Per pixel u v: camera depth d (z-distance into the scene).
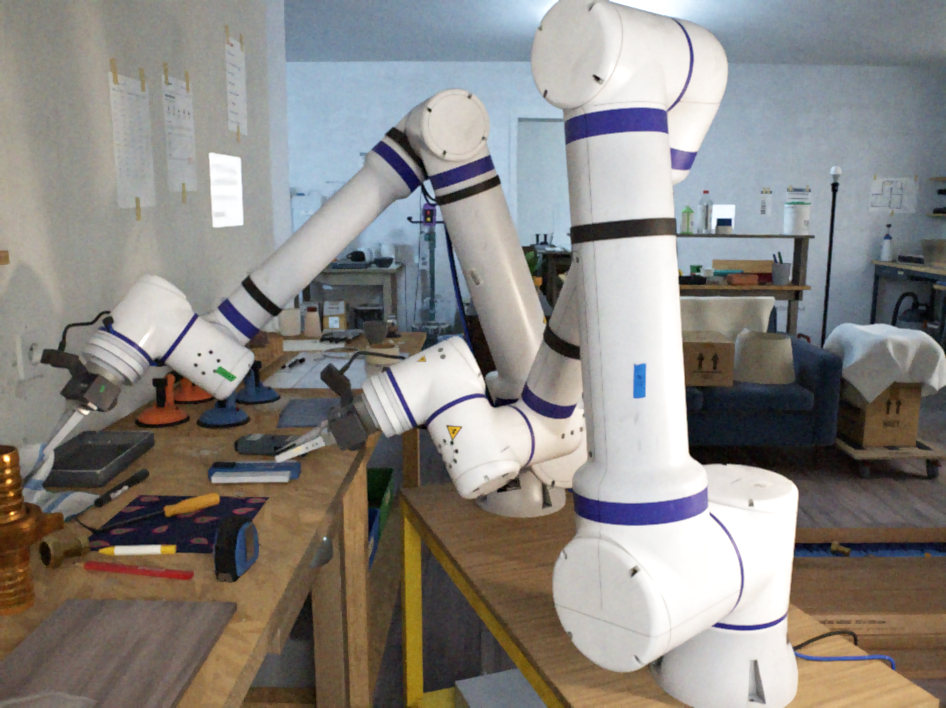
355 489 1.726
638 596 0.861
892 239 6.968
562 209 11.018
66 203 1.576
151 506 1.233
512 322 1.445
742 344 4.115
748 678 1.025
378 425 1.201
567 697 1.067
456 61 6.738
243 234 2.734
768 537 1.003
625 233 0.866
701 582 0.902
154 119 1.991
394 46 6.090
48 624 0.865
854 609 1.779
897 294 7.055
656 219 0.870
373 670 1.957
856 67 6.709
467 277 1.452
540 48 0.887
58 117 1.540
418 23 5.305
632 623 0.872
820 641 1.201
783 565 1.026
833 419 3.959
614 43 0.821
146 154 1.944
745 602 0.996
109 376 1.262
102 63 1.714
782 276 4.779
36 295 1.472
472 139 1.350
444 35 5.688
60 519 0.927
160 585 0.979
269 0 3.016
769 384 4.023
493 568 1.450
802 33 5.495
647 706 1.046
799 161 6.857
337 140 6.869
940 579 1.918
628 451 0.891
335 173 6.919
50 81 1.508
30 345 1.439
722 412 4.027
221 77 2.488
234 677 0.788
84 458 1.456
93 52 1.673
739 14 4.976
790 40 5.738
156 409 1.780
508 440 1.171
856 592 1.858
